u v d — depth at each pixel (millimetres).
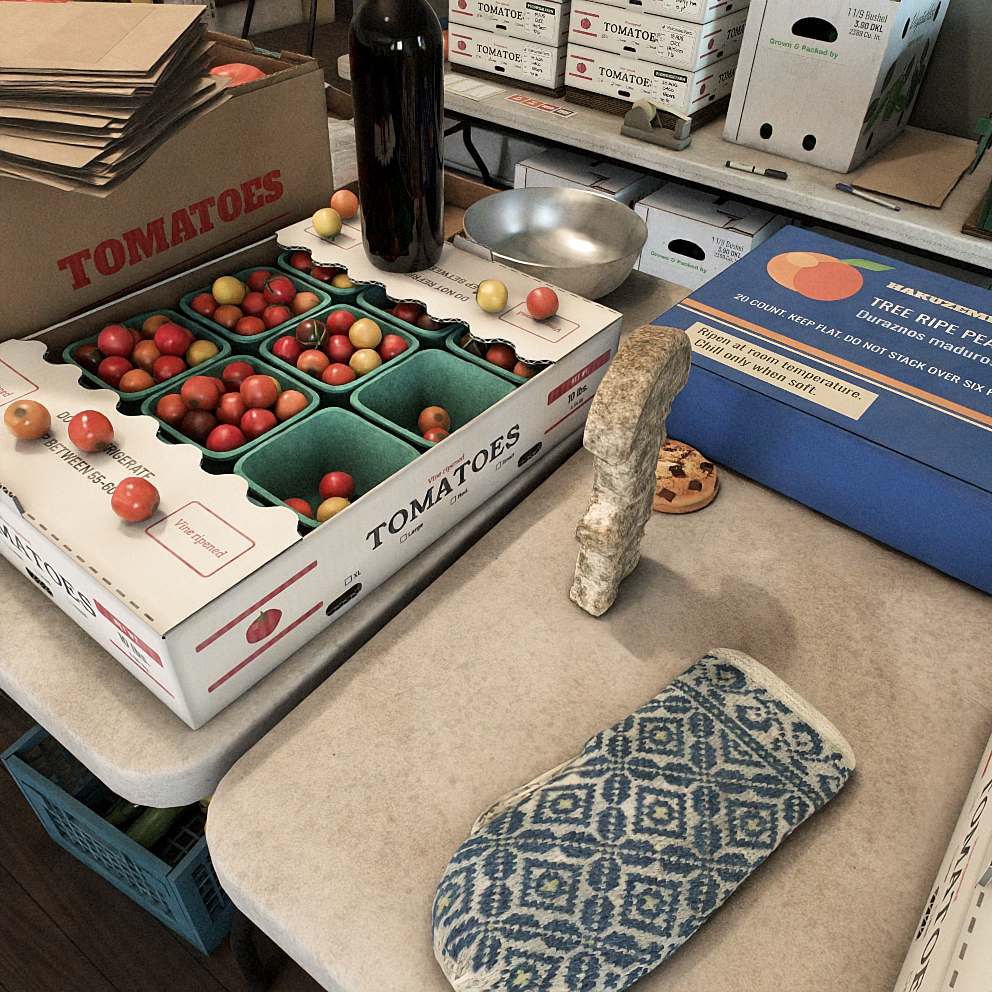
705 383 694
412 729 530
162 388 667
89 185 563
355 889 456
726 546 660
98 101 587
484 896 433
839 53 1793
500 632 589
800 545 664
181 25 662
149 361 697
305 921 444
